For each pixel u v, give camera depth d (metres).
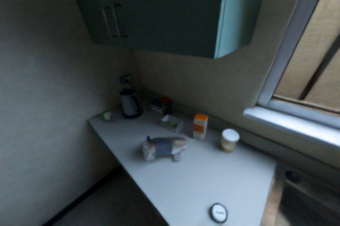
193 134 0.801
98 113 1.124
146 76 1.215
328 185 0.547
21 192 0.917
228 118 0.786
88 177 1.292
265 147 0.687
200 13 0.305
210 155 0.704
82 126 1.063
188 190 0.563
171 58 0.876
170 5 0.349
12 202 0.900
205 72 0.742
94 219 1.207
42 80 0.784
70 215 1.244
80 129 1.060
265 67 0.530
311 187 0.542
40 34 0.711
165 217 0.489
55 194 1.106
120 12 0.515
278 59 0.529
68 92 0.905
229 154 0.702
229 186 0.567
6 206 0.883
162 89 1.133
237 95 0.674
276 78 0.565
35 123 0.835
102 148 1.288
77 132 1.051
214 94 0.772
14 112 0.747
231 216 0.480
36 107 0.810
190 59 0.771
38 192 1.000
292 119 0.566
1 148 0.762
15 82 0.708
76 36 0.826
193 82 0.842
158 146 0.606
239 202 0.515
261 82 0.567
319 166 0.552
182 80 0.905
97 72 0.996
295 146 0.596
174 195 0.550
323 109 0.528
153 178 0.617
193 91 0.882
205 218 0.479
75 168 1.154
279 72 0.548
